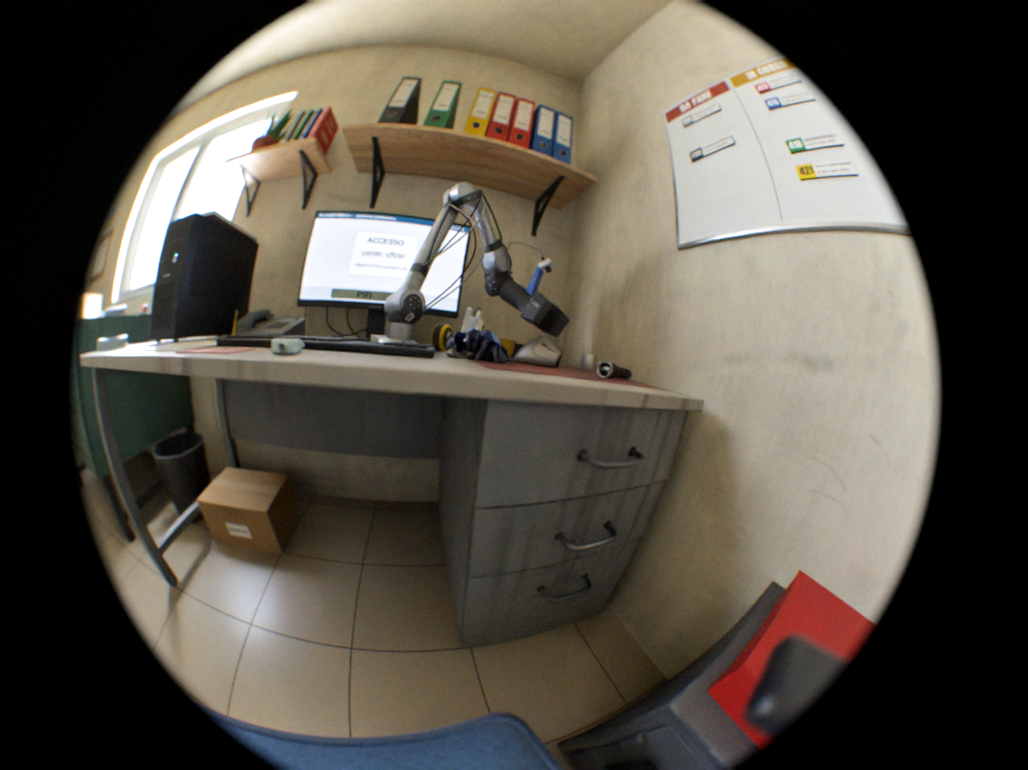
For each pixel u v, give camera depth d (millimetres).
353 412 818
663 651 355
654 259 584
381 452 881
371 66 425
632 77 405
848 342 134
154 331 196
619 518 423
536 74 691
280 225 623
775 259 254
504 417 296
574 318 1007
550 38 400
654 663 357
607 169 726
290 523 669
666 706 85
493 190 872
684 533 444
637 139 532
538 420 313
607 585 496
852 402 130
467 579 356
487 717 104
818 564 123
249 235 442
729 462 375
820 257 155
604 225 792
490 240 627
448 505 639
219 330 432
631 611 516
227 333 475
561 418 323
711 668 107
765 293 294
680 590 399
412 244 655
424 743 62
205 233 250
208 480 514
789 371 260
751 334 338
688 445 484
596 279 859
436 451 949
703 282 441
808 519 179
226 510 432
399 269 662
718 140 254
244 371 171
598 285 849
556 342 1123
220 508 419
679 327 523
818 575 113
